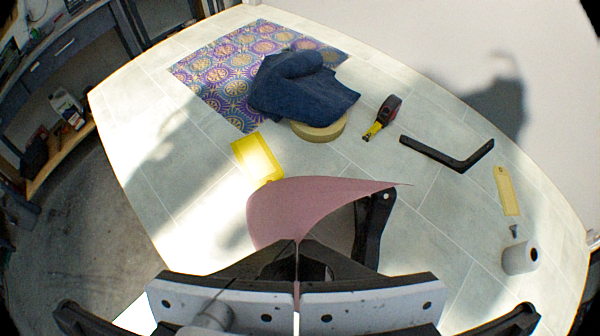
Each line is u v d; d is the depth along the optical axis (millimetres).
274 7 717
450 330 241
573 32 141
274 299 50
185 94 475
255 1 709
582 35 117
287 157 391
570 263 247
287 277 100
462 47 395
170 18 1659
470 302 259
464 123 445
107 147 402
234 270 82
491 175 376
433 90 496
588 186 249
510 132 418
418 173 378
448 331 240
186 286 52
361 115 443
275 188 266
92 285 845
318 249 108
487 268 284
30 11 501
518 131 397
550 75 256
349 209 345
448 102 477
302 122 400
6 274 615
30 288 691
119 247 978
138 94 484
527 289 249
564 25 156
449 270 290
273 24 640
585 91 183
